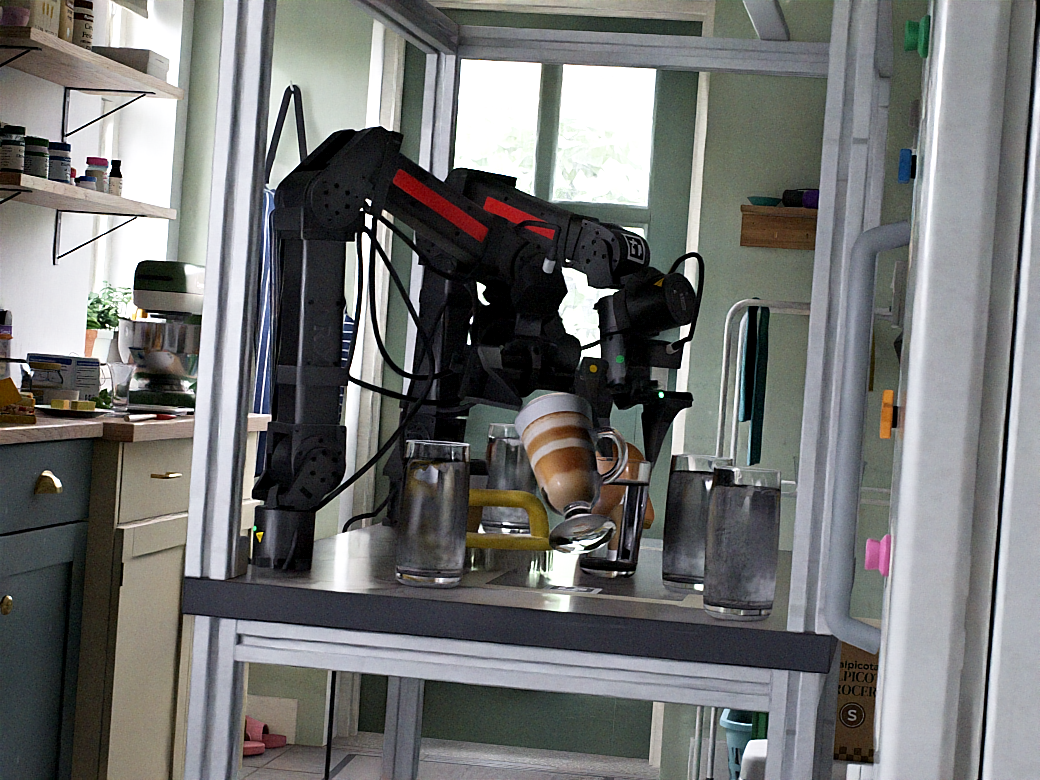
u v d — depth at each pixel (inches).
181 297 195.91
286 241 90.70
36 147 182.29
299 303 89.60
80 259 213.91
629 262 105.60
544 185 245.59
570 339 96.04
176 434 181.58
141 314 235.56
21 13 176.33
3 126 186.09
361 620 83.08
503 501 94.39
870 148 114.54
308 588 83.46
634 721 244.55
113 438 171.37
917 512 52.87
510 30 117.17
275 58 241.18
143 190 239.42
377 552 99.31
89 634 172.19
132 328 196.44
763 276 233.53
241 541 85.95
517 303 91.58
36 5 180.61
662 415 104.85
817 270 80.26
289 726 240.88
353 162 89.48
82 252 214.31
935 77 52.88
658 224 243.73
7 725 157.97
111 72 191.69
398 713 118.29
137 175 239.51
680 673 81.56
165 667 185.64
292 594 83.50
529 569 94.71
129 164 239.63
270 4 84.49
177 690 188.59
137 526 174.86
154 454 179.97
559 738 245.82
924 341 52.85
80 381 192.09
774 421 233.48
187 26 240.64
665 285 103.34
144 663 180.09
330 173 88.99
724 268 234.13
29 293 201.80
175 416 183.60
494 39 117.67
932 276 52.79
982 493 53.07
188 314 198.90
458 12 246.87
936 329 52.77
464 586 87.85
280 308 240.83
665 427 105.11
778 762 81.00
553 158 245.66
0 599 154.97
